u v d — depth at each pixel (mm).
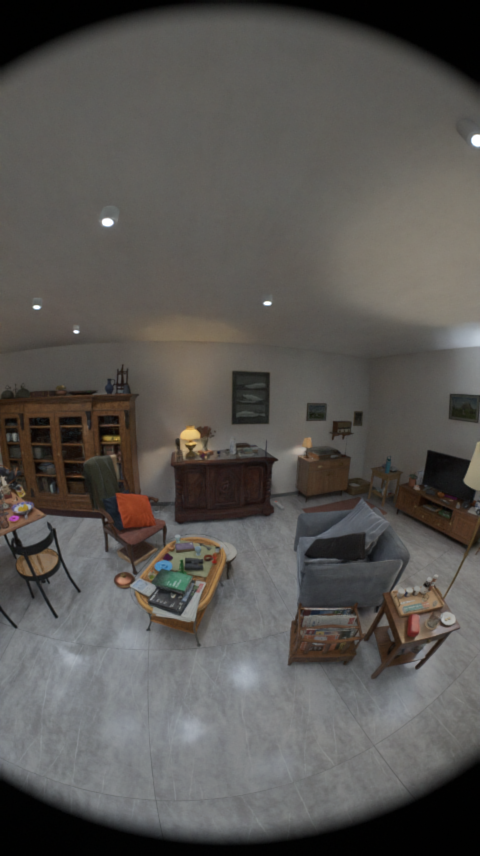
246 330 2903
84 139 270
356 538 1632
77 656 923
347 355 4112
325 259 1120
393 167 348
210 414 3712
